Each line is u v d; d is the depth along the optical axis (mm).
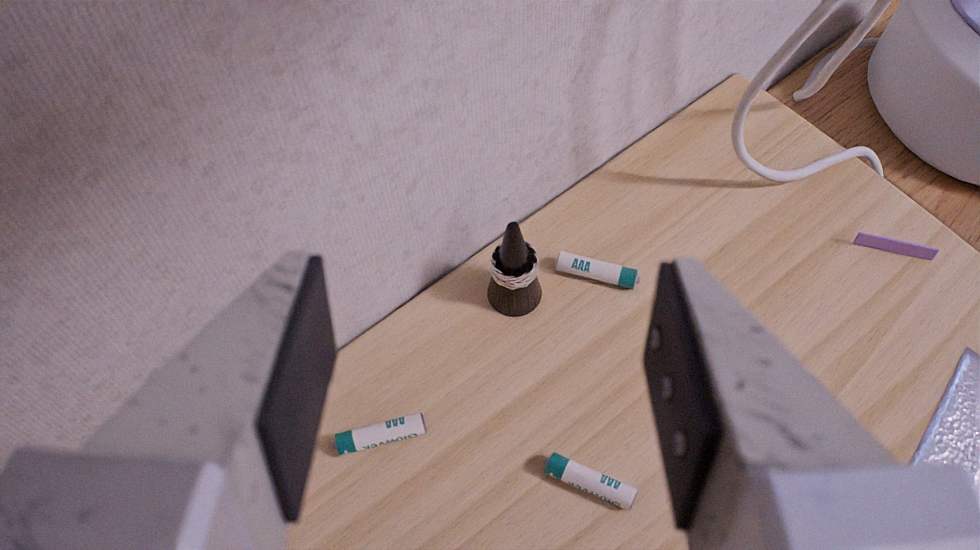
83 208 219
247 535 74
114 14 185
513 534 324
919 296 381
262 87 238
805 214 413
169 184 238
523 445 346
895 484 66
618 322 380
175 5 196
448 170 342
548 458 334
